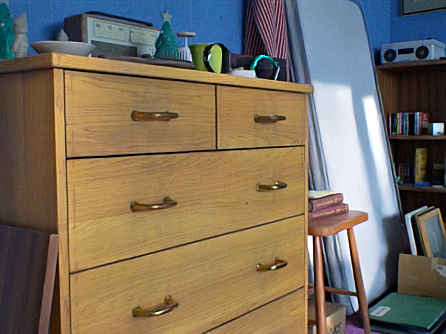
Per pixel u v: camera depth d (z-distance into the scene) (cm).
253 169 129.6
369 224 226.5
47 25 135.0
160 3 166.2
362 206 224.0
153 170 102.9
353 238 186.1
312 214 167.7
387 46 289.2
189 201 111.5
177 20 172.5
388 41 315.3
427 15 302.9
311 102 209.0
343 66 233.4
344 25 241.1
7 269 90.7
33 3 131.7
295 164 145.3
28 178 90.7
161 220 105.1
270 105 134.6
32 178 90.0
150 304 103.4
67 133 87.2
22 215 92.5
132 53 137.4
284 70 150.1
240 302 127.1
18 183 92.7
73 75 87.8
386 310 201.1
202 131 114.1
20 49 100.9
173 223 107.8
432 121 301.5
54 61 83.2
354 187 221.6
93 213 91.9
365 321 189.1
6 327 88.8
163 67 102.2
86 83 89.9
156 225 104.0
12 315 88.2
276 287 139.7
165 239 106.2
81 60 87.2
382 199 241.4
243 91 125.3
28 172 90.6
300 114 146.6
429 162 303.8
